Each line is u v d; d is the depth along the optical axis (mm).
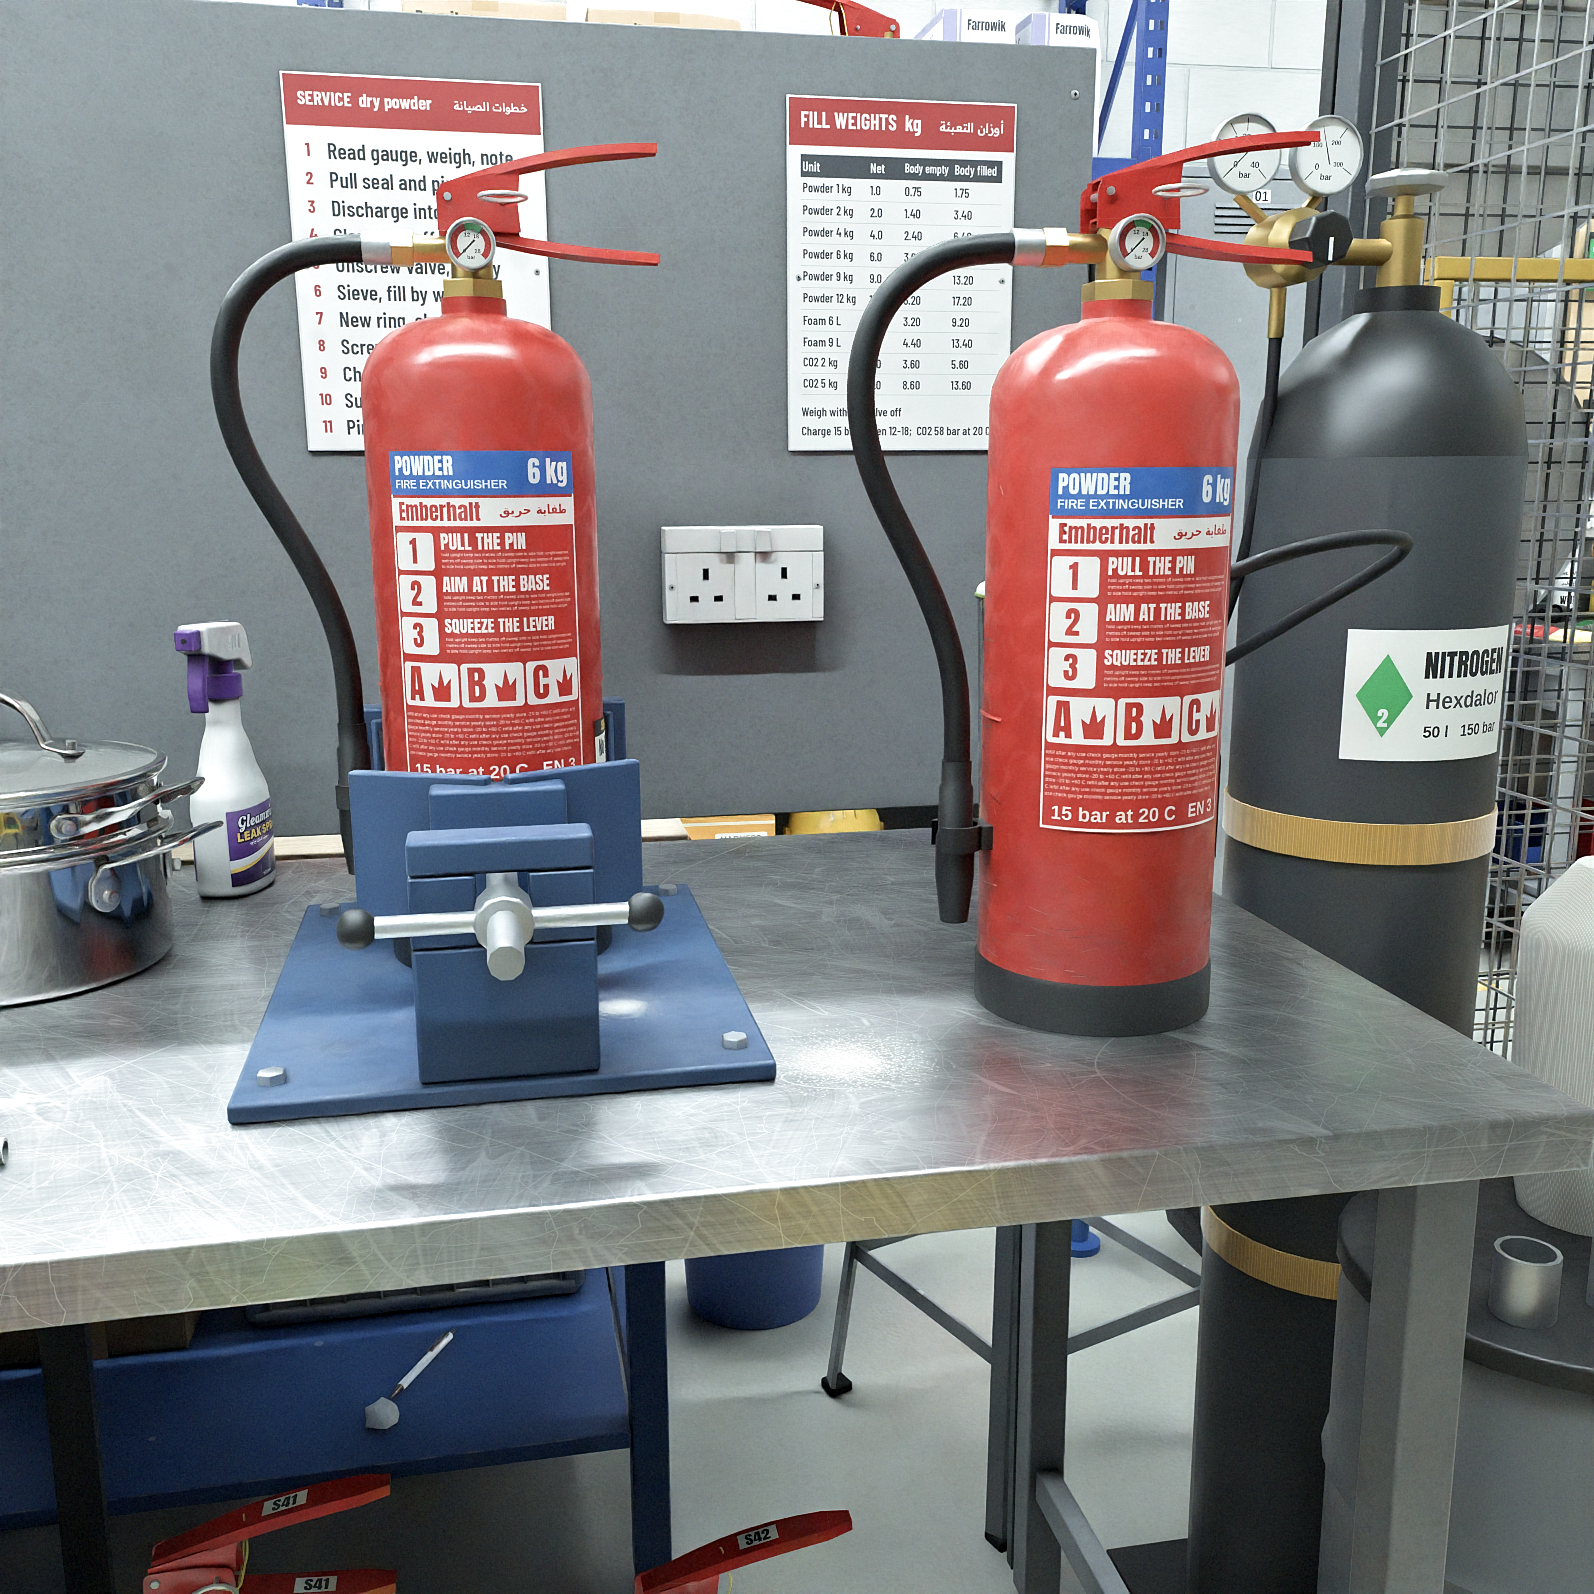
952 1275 2332
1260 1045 936
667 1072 871
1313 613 1228
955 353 1416
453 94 1289
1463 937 1358
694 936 1118
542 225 1324
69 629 1321
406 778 927
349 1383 1730
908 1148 796
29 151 1241
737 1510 1812
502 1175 768
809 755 1473
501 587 977
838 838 1465
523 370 959
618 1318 1905
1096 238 913
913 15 3463
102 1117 841
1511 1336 1078
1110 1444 1931
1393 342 1273
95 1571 1503
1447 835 1320
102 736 1344
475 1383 1727
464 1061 851
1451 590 1274
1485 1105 848
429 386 949
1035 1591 1638
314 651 1364
